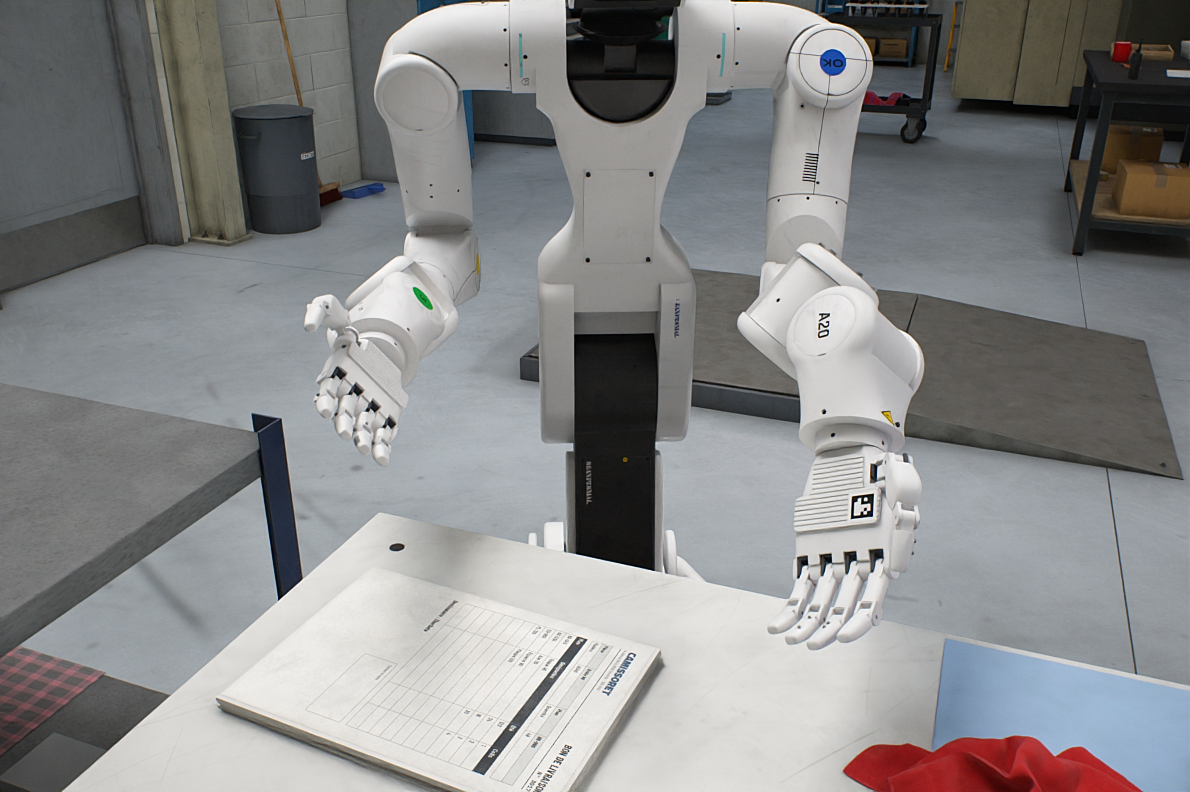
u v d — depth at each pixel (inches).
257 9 215.62
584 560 39.66
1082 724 31.39
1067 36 341.25
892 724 31.42
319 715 30.92
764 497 112.69
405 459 120.72
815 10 494.47
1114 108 204.28
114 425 44.15
